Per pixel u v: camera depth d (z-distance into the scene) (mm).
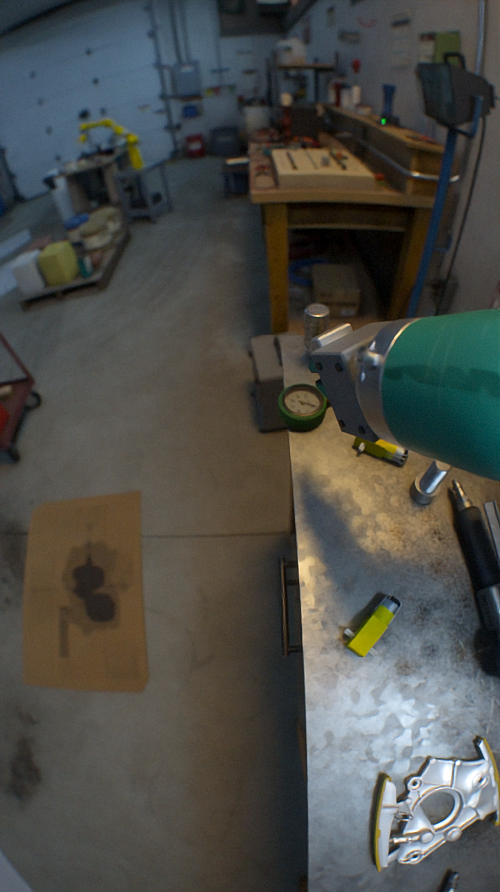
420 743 240
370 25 763
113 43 2581
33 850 605
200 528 1317
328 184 879
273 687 1007
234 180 3036
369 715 262
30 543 1312
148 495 1403
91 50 2600
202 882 606
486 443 115
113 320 2057
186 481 1425
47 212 3863
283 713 959
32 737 895
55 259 2010
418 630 299
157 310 2061
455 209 851
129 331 1975
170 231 2736
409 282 1183
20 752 855
